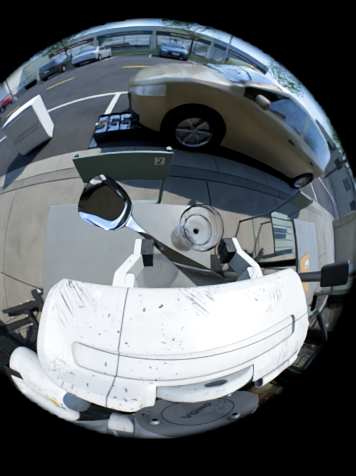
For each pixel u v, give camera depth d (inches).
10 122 22.73
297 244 18.31
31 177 49.20
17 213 44.26
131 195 49.30
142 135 55.59
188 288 2.81
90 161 16.49
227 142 46.28
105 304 2.52
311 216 59.87
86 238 16.01
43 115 41.08
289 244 30.36
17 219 43.60
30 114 29.53
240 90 20.40
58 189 48.32
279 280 2.43
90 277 14.94
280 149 36.07
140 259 3.96
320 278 5.35
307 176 41.67
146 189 50.25
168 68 27.78
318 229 58.56
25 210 45.00
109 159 16.72
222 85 21.33
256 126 31.44
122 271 3.47
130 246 16.18
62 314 2.20
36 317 34.31
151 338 2.01
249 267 3.26
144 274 15.52
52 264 14.79
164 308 2.46
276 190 57.96
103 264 15.45
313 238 19.58
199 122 41.08
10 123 23.27
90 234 16.17
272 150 39.45
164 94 29.76
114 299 2.61
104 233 16.32
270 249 48.34
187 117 37.52
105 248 15.91
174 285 15.41
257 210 52.43
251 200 53.37
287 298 1.97
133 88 32.99
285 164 43.75
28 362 2.45
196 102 30.30
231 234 48.44
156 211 17.40
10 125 23.66
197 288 2.78
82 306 2.43
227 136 42.55
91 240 16.00
